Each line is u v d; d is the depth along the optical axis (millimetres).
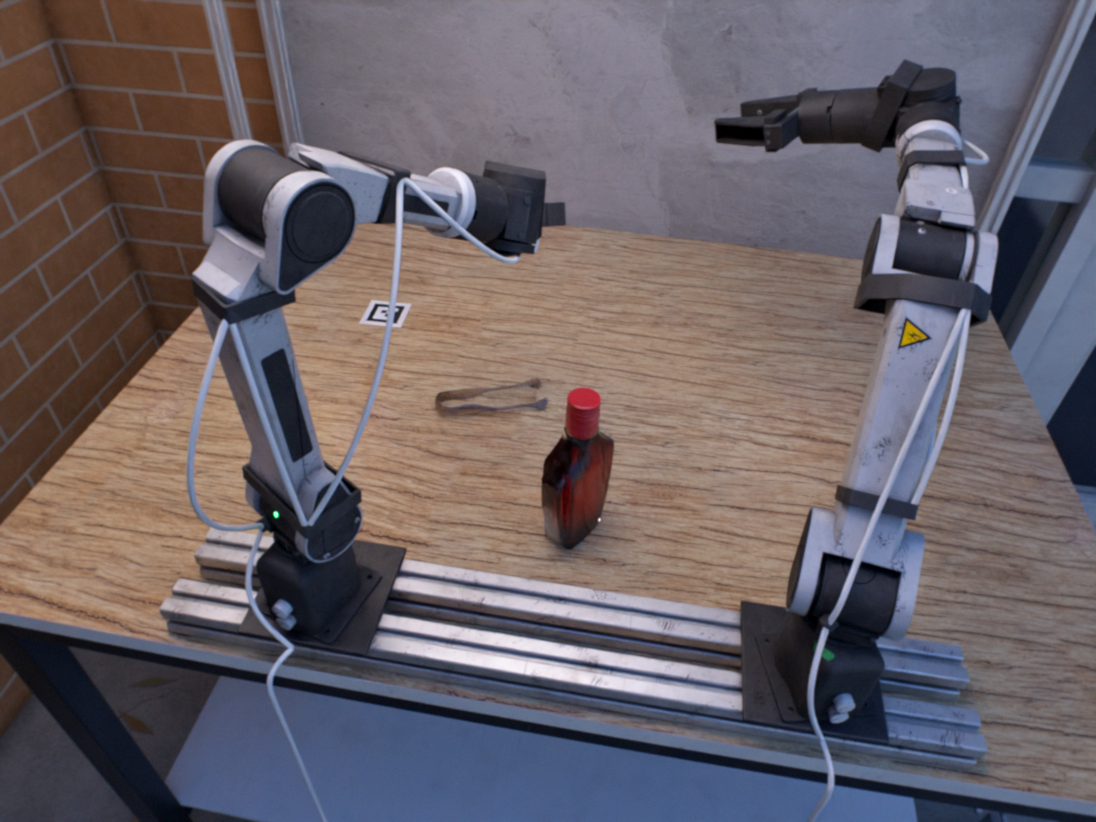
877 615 612
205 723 1353
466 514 910
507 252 781
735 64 1222
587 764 1324
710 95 1259
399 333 1178
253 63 1415
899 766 699
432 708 783
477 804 1267
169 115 1511
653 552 877
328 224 511
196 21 1380
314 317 1202
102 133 1560
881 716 687
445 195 618
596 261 1360
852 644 640
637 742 759
